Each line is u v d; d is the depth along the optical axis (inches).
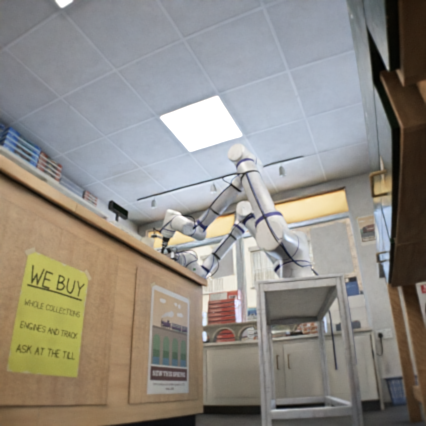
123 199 171.86
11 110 114.41
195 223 89.59
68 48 93.42
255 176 75.46
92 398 47.75
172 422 67.00
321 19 86.03
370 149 34.65
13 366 37.87
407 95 19.18
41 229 46.97
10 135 115.59
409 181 23.51
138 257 67.56
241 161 78.86
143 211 183.65
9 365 37.43
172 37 91.82
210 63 100.11
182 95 111.53
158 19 86.65
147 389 59.75
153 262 72.00
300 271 67.24
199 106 116.14
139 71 102.27
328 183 157.84
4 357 37.17
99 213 155.90
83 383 47.03
